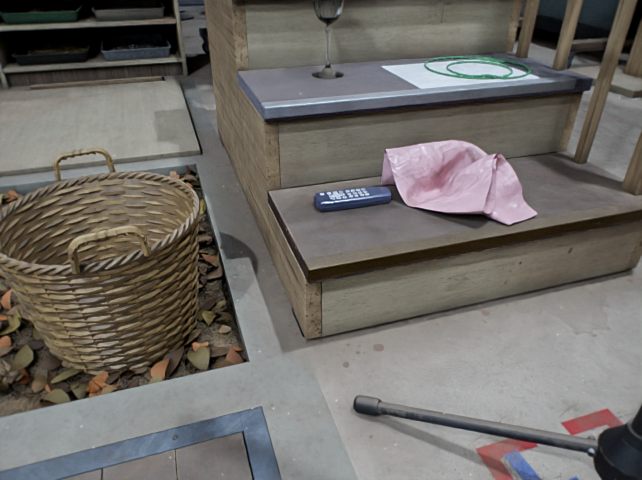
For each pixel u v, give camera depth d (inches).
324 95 39.13
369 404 29.82
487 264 37.16
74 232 39.05
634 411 30.80
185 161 63.79
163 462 27.73
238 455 28.12
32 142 67.33
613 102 86.47
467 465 27.64
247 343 35.74
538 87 42.75
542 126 46.11
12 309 38.78
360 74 44.88
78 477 26.96
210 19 58.58
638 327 37.33
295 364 34.03
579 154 45.39
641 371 33.60
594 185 41.80
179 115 77.35
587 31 112.50
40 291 29.35
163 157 64.42
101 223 40.15
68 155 37.27
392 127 41.34
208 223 53.28
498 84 41.93
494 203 36.18
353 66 47.51
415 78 43.64
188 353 35.83
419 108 41.20
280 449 28.45
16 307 38.81
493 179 36.45
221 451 28.33
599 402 31.37
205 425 29.82
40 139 68.30
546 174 43.66
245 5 43.31
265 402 31.28
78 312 30.47
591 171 44.24
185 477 26.98
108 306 30.52
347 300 34.65
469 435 29.29
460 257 35.91
